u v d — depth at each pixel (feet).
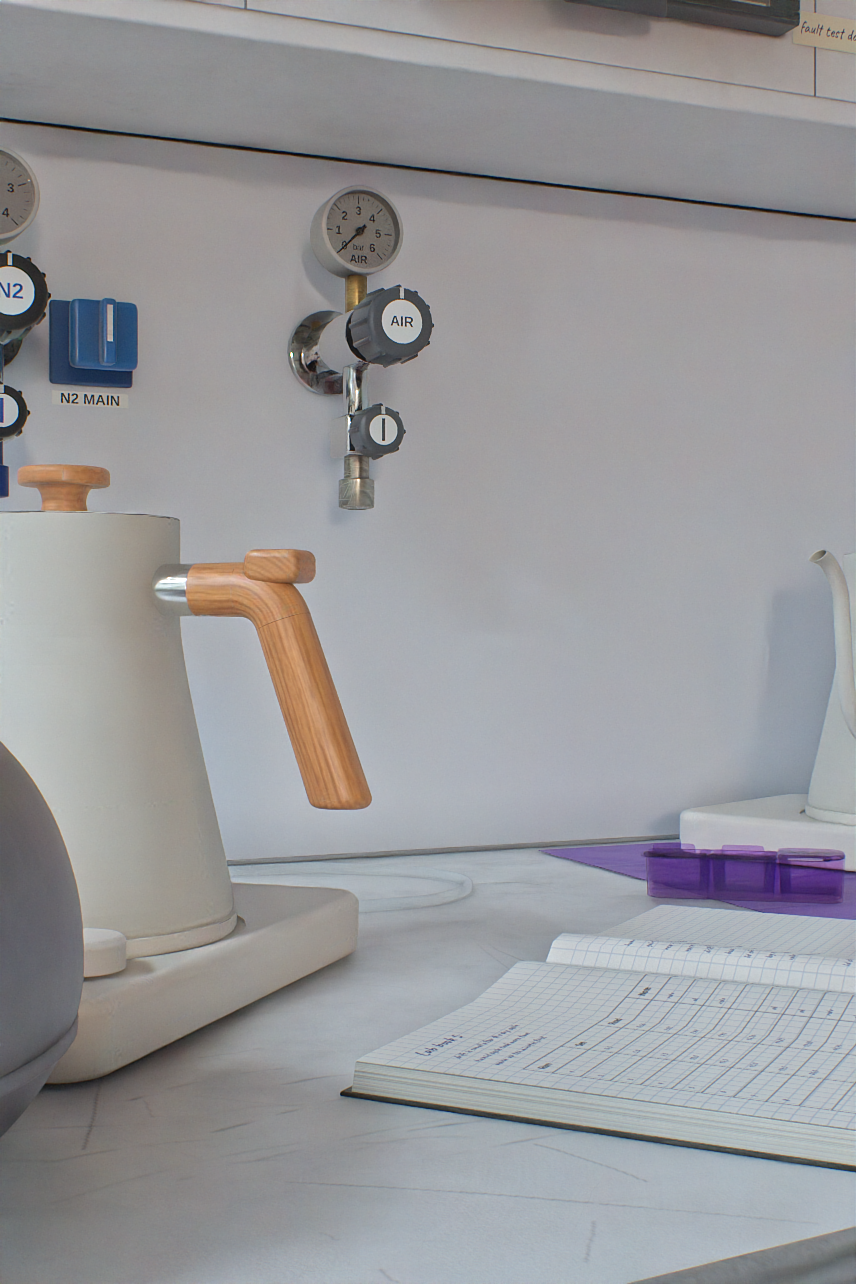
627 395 3.596
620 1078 1.606
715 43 2.983
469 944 2.457
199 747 2.099
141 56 2.725
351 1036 1.910
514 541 3.492
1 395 2.769
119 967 1.813
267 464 3.275
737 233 3.703
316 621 3.319
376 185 3.360
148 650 2.014
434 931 2.560
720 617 3.696
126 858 1.938
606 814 3.586
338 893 2.374
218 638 3.239
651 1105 1.532
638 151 3.270
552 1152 1.492
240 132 3.146
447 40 2.779
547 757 3.528
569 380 3.539
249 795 3.267
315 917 2.227
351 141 3.204
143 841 1.956
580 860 3.298
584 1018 1.844
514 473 3.490
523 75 2.837
